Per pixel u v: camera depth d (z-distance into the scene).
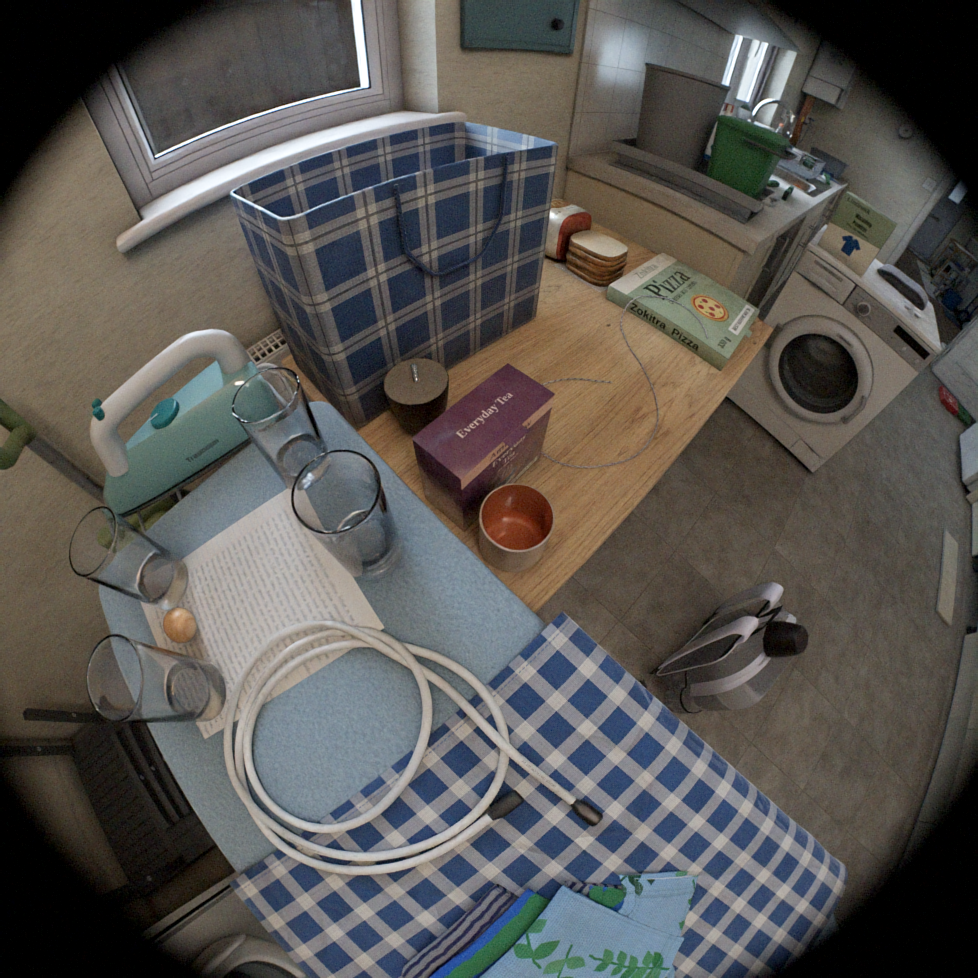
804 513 1.377
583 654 0.315
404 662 0.305
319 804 0.248
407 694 0.301
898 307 0.807
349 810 0.247
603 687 0.300
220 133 0.439
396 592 0.343
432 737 0.283
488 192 0.412
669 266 0.783
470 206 0.412
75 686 0.757
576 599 1.217
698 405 0.618
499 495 0.457
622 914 0.195
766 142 0.576
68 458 0.435
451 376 0.626
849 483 1.461
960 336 1.767
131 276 0.426
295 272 0.340
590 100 0.760
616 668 0.314
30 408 0.392
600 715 0.289
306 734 0.277
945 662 1.001
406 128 0.552
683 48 0.738
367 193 0.314
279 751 0.267
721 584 1.237
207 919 0.427
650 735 0.278
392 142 0.453
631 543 1.309
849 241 0.822
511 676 0.308
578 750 0.278
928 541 1.307
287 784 0.253
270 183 0.384
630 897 0.202
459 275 0.491
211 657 0.300
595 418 0.593
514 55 0.553
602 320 0.712
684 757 0.267
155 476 0.371
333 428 0.426
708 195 0.788
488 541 0.417
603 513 0.517
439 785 0.263
